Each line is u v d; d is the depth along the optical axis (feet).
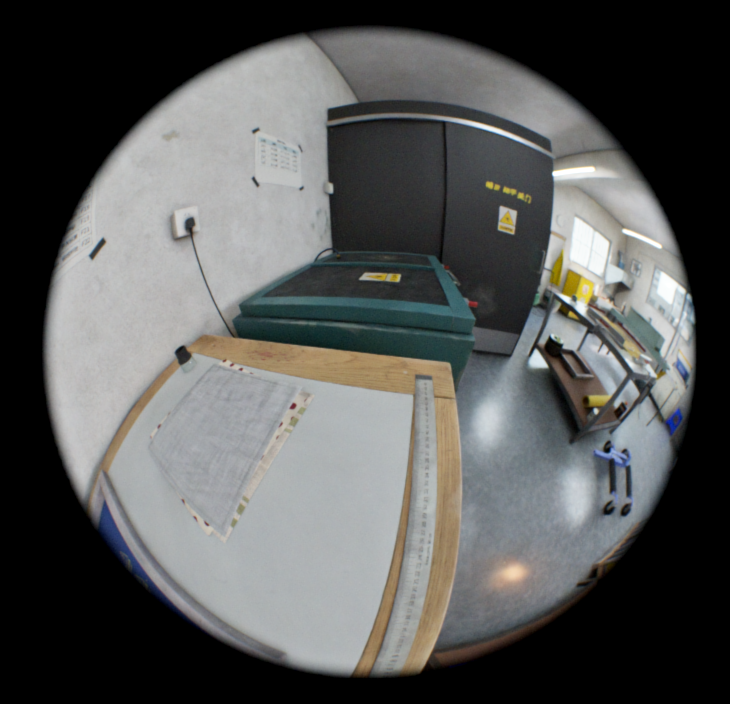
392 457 0.683
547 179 1.882
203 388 0.923
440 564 0.318
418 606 0.183
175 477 0.439
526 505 1.969
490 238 3.584
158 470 0.427
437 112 1.739
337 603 0.206
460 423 3.784
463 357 1.563
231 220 1.577
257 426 0.761
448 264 4.320
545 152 1.307
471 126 1.743
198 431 0.680
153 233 0.671
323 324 1.669
